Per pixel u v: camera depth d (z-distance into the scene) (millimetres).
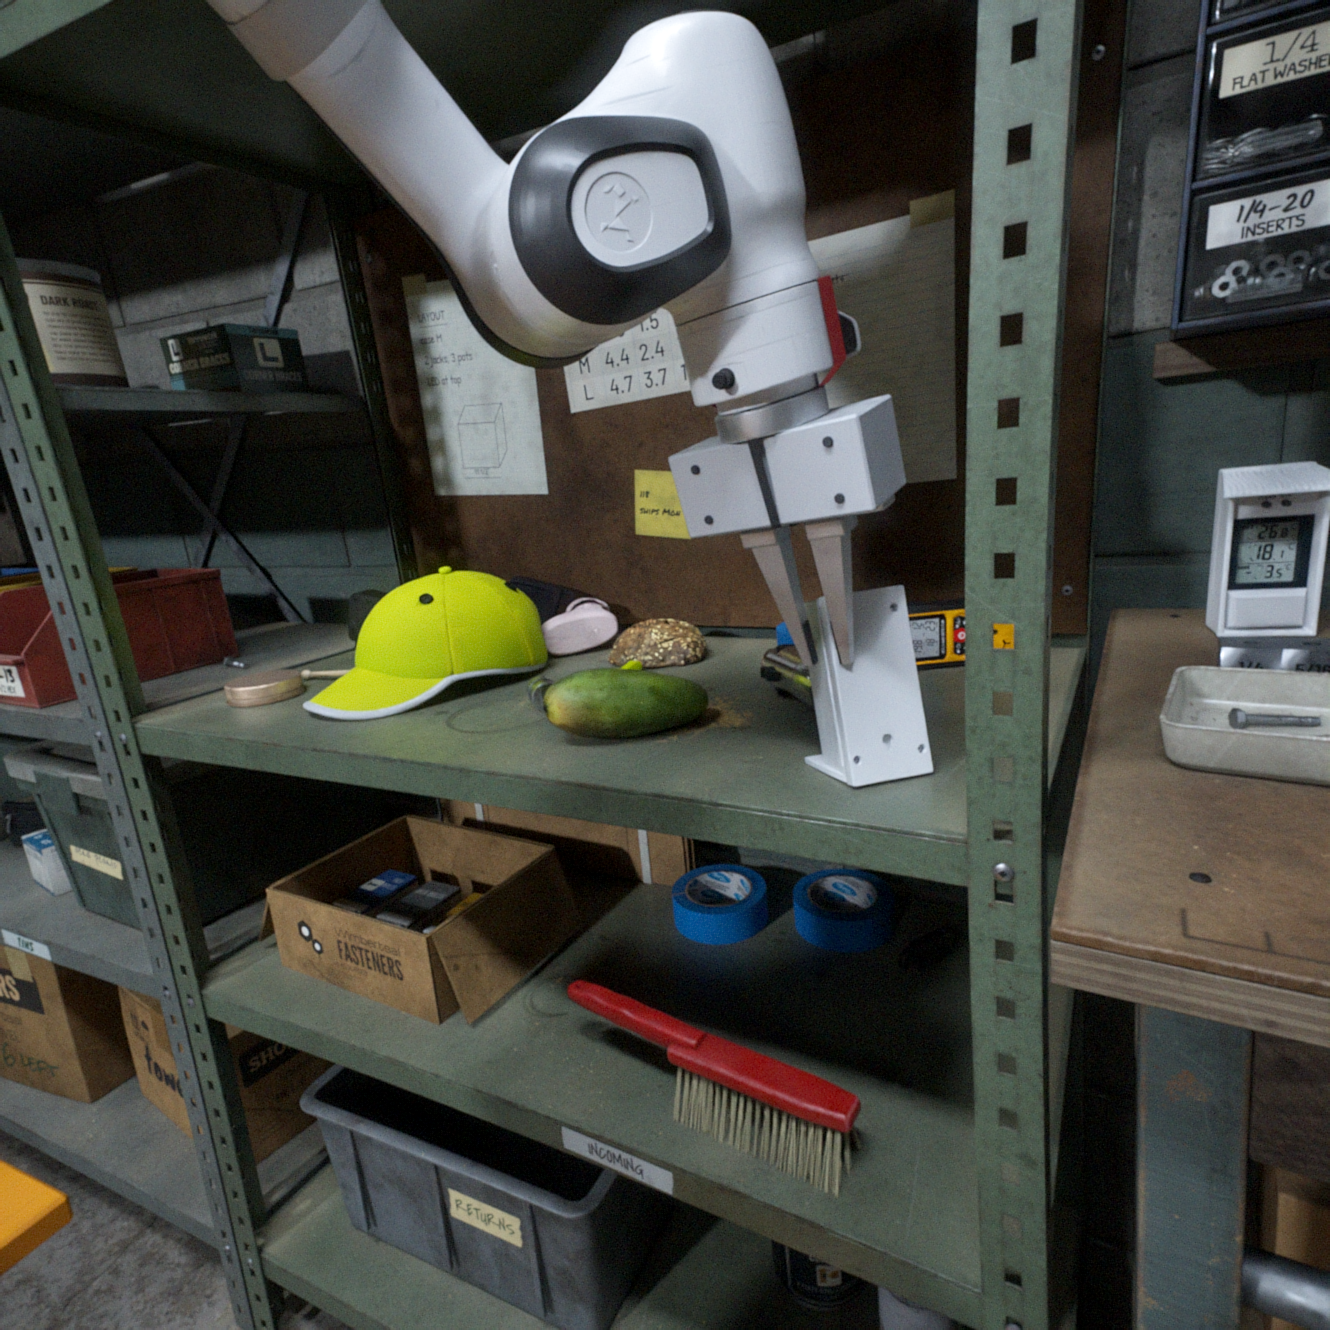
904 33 808
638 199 405
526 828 1170
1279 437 753
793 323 462
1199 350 740
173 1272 1214
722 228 428
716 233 425
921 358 848
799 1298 933
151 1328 1142
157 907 968
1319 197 571
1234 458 769
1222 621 697
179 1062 1031
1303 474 666
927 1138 683
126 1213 1318
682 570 1043
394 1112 1147
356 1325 989
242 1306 1111
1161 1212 386
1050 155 386
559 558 1130
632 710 679
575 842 1136
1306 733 488
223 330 1096
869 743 566
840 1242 615
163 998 1010
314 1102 1024
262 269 1272
